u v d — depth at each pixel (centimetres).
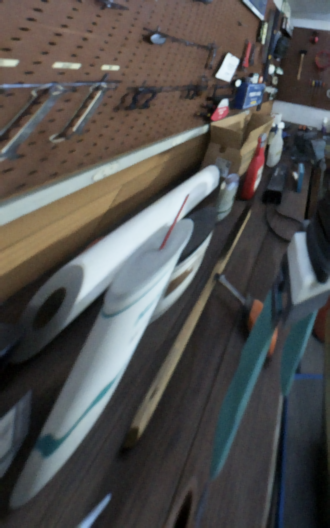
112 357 35.0
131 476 33.5
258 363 24.6
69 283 42.5
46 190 44.1
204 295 43.5
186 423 35.3
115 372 36.0
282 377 30.1
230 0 85.6
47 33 40.4
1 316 46.7
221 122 87.2
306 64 189.1
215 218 50.8
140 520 32.0
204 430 35.0
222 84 88.9
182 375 37.9
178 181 73.6
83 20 43.4
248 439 34.8
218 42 81.0
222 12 80.9
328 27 198.4
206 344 39.9
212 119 80.6
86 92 45.5
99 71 46.3
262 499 32.8
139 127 56.1
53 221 48.7
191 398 36.5
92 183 51.5
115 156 53.4
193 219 50.5
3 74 38.3
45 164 44.4
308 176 85.3
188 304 43.6
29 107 40.8
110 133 50.8
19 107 40.1
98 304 45.2
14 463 35.4
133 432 34.7
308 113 179.5
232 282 46.1
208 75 77.8
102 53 46.1
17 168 42.2
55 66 41.6
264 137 73.7
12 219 42.5
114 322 34.4
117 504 32.6
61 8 41.3
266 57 132.7
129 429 35.4
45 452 33.7
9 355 36.7
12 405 38.5
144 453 34.3
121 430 35.5
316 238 28.0
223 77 84.5
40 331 41.7
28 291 49.1
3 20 37.6
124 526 31.9
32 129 40.4
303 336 29.9
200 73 73.1
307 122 177.6
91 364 34.1
